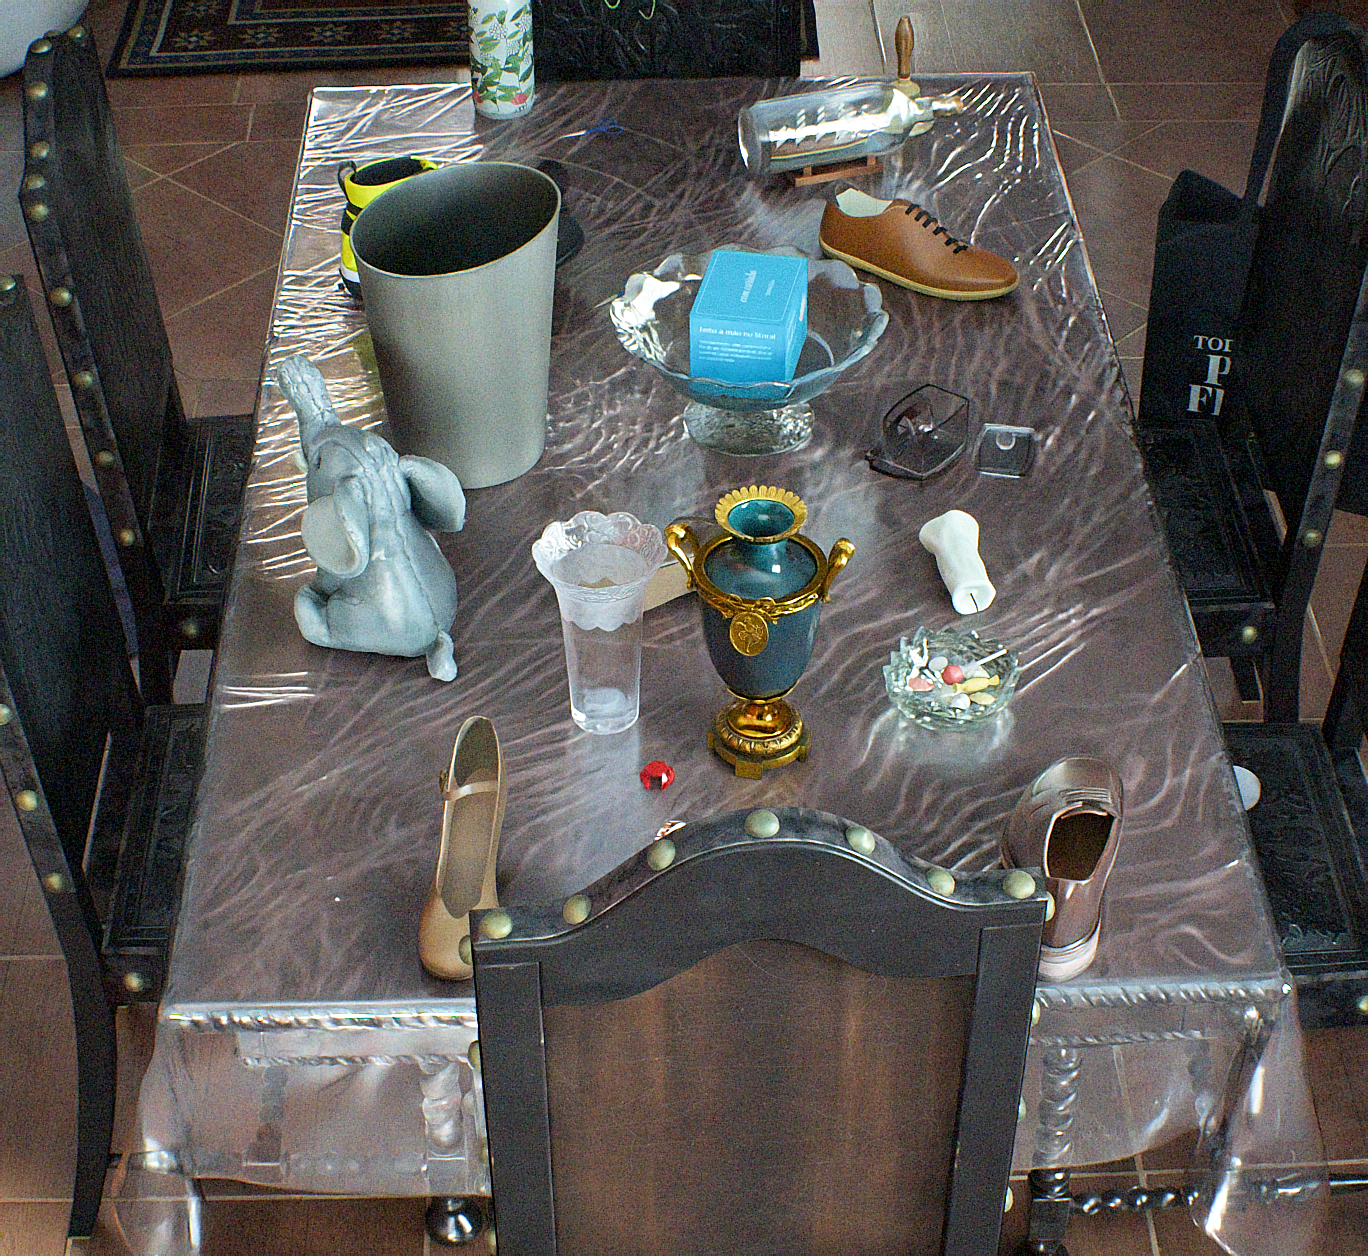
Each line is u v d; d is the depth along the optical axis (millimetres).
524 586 3038
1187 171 3768
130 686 3329
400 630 2892
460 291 2991
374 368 3388
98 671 3162
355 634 2908
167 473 3772
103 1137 3213
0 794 3968
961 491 3169
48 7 5716
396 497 2871
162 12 5981
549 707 2875
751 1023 2246
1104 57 5766
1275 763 3255
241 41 5862
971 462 3215
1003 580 3037
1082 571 3048
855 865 2105
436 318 3009
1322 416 3349
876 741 2827
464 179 3172
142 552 3488
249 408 4749
